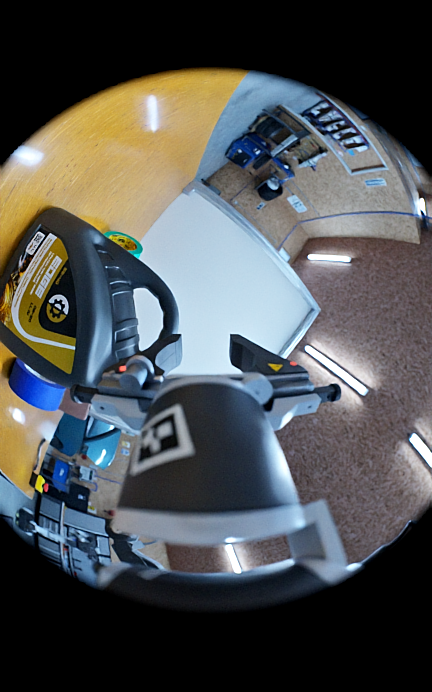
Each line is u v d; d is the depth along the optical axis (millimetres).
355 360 1979
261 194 3289
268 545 1073
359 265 2453
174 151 205
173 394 56
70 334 123
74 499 1667
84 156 64
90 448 1632
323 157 1279
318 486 1387
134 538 143
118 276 170
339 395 83
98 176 121
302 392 85
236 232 674
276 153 1609
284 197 3385
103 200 185
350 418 1637
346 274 2721
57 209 91
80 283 121
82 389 81
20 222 56
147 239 597
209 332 850
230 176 3109
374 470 903
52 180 56
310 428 2081
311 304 899
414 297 1205
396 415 1047
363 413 1503
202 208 592
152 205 407
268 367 100
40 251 91
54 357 116
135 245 346
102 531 1406
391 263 1703
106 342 160
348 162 1774
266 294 843
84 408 410
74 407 391
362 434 1357
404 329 1332
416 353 1055
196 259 689
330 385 90
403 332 1340
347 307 2470
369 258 2234
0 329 75
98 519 1673
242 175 3132
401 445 766
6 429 117
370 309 2010
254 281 797
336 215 2597
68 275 114
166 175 297
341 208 2285
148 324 753
